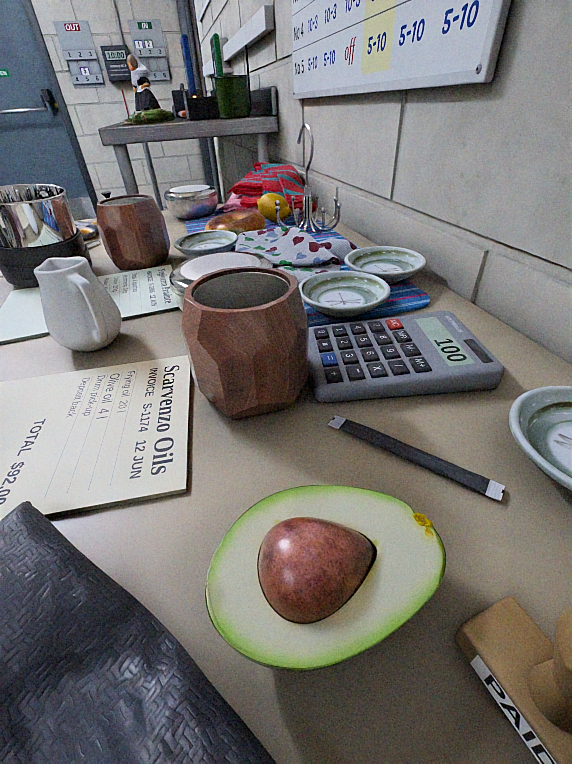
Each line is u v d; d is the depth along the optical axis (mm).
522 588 165
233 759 113
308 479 219
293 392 253
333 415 262
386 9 413
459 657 146
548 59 270
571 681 98
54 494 214
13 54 2668
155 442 244
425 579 138
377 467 223
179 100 1568
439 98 382
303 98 705
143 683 140
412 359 280
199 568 180
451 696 137
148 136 861
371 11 441
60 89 2724
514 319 347
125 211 470
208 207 725
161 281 473
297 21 654
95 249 615
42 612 149
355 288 401
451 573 172
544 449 216
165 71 2815
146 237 494
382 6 419
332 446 239
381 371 273
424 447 234
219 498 211
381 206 537
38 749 127
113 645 148
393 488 211
